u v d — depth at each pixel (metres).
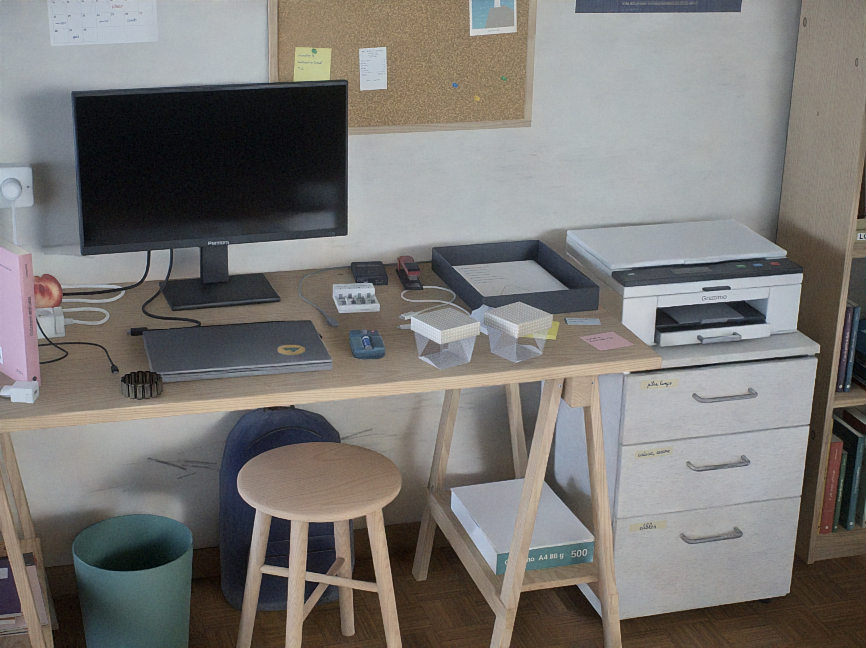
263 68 3.112
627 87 3.368
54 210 3.085
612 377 3.117
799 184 3.482
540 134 3.345
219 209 3.002
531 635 3.263
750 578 3.320
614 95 3.366
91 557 3.107
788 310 3.197
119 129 2.884
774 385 3.163
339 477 2.928
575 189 3.416
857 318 3.435
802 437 3.231
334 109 3.011
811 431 3.518
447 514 3.285
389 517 3.564
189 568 3.034
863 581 3.517
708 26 3.376
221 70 3.088
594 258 3.198
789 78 3.481
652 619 3.337
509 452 3.601
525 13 3.222
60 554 3.348
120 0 2.981
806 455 3.548
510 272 3.220
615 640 3.059
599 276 3.180
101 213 2.927
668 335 3.099
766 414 3.182
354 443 3.470
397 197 3.296
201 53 3.064
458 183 3.327
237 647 3.117
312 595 2.989
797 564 3.584
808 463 3.542
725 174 3.517
